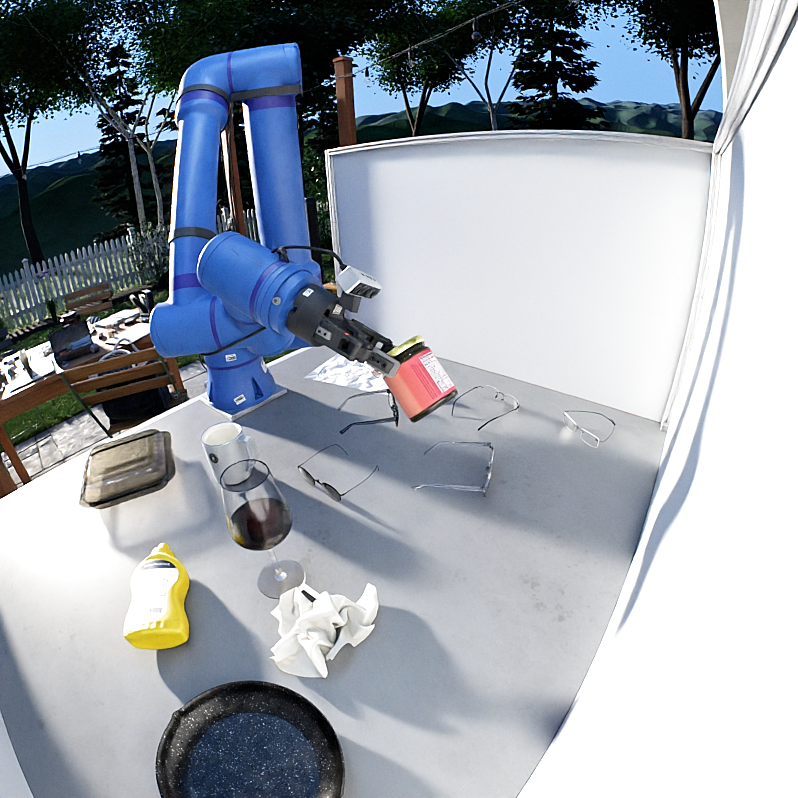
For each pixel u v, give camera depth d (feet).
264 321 1.728
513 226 3.144
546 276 3.152
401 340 4.504
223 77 2.115
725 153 1.632
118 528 2.222
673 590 0.699
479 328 3.794
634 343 2.887
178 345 2.074
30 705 1.096
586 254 2.856
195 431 3.213
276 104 2.302
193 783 0.995
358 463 2.782
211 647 1.580
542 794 0.696
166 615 1.544
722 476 0.659
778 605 0.238
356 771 1.121
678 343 2.647
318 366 4.211
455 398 3.498
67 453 7.130
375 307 4.547
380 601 1.825
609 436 2.738
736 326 0.907
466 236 3.463
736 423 0.669
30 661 1.308
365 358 1.567
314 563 2.041
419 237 3.781
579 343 3.204
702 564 0.568
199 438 3.119
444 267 3.753
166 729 1.118
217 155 2.234
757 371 0.591
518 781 1.036
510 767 1.091
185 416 3.436
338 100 7.817
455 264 3.663
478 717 1.292
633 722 0.469
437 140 3.135
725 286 1.277
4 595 1.619
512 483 2.514
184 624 1.566
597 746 0.572
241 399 3.383
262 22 12.551
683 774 0.216
